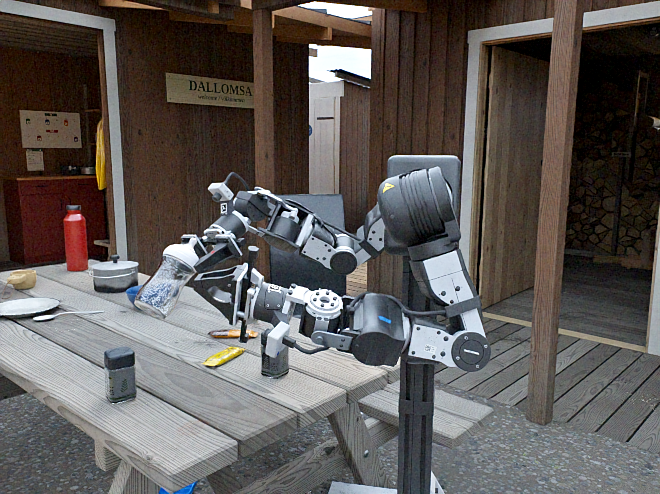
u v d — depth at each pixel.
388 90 4.689
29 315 1.756
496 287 4.660
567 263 6.375
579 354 3.567
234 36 5.299
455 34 4.235
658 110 6.676
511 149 4.581
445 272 0.823
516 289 4.986
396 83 4.629
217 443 1.014
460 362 0.815
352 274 5.743
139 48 4.633
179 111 4.968
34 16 4.040
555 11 2.406
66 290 2.076
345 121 8.112
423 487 1.063
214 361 1.362
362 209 8.624
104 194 7.071
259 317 0.833
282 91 5.807
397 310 0.852
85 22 4.296
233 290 0.825
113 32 4.457
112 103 4.511
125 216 4.704
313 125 8.374
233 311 0.845
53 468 2.291
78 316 1.787
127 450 1.013
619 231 6.504
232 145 5.426
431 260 0.821
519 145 4.691
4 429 2.604
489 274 4.529
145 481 1.145
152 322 1.704
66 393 1.218
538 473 2.271
